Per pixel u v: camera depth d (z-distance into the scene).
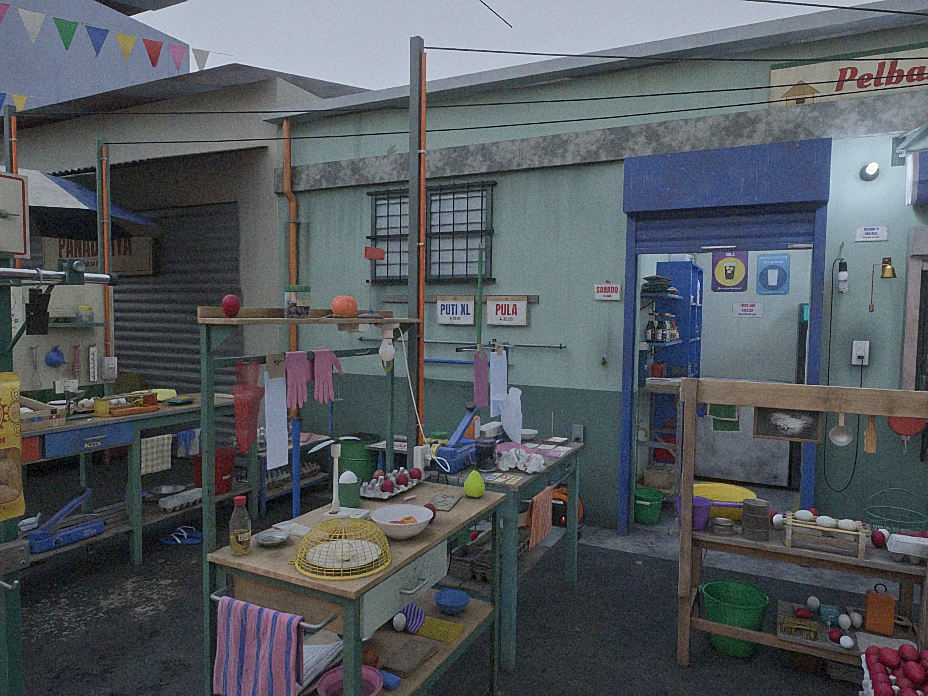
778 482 5.008
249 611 1.503
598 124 3.966
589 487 4.108
